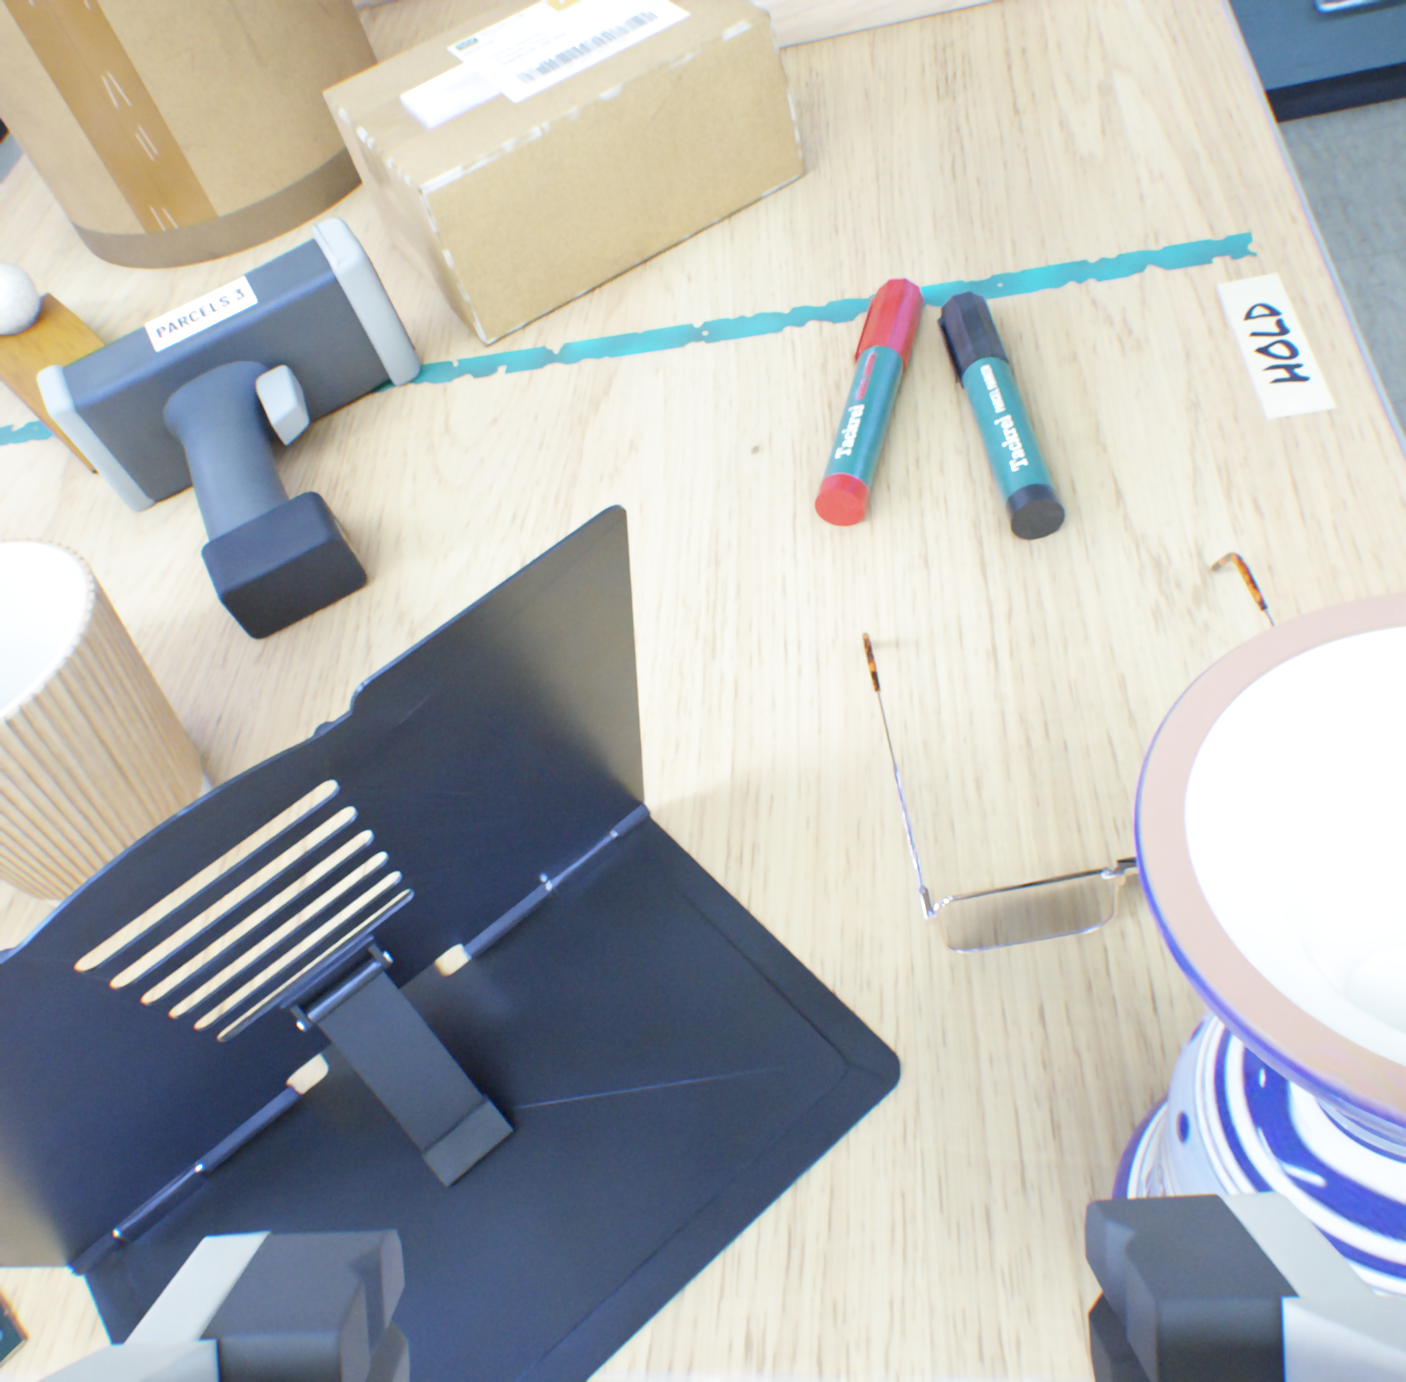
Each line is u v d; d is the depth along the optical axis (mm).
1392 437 505
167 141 768
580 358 664
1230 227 608
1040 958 404
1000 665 479
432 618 567
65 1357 398
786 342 633
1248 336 558
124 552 649
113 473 644
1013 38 763
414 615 571
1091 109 697
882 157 717
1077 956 402
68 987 271
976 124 715
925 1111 383
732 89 671
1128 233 623
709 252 699
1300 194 614
